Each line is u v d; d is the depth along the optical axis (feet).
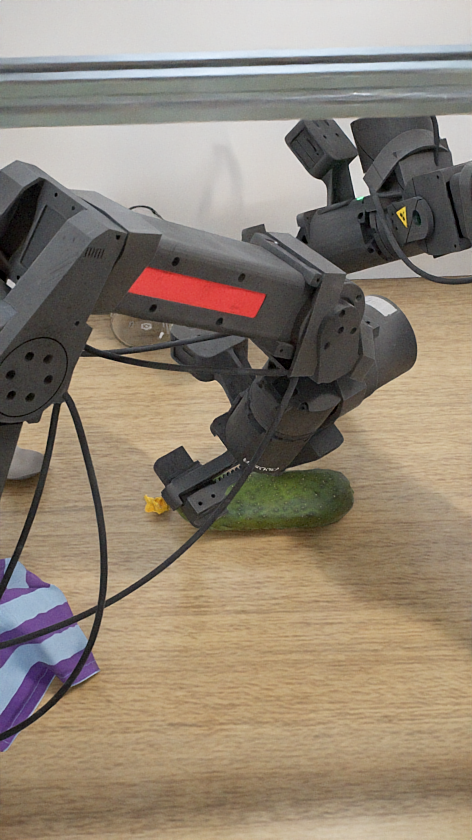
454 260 4.594
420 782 3.251
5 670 3.433
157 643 3.541
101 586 2.741
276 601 3.640
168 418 4.140
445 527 3.828
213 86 1.768
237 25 4.002
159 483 3.947
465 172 3.313
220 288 2.798
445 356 4.344
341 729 3.356
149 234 2.484
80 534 3.808
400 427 4.113
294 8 3.977
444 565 3.729
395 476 3.968
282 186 4.368
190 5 3.953
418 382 4.256
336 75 1.768
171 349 3.535
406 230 3.580
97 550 3.766
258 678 3.464
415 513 3.865
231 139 4.246
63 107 1.784
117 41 4.013
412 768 3.278
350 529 3.822
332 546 3.777
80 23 3.970
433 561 3.739
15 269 2.584
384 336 3.302
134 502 3.894
